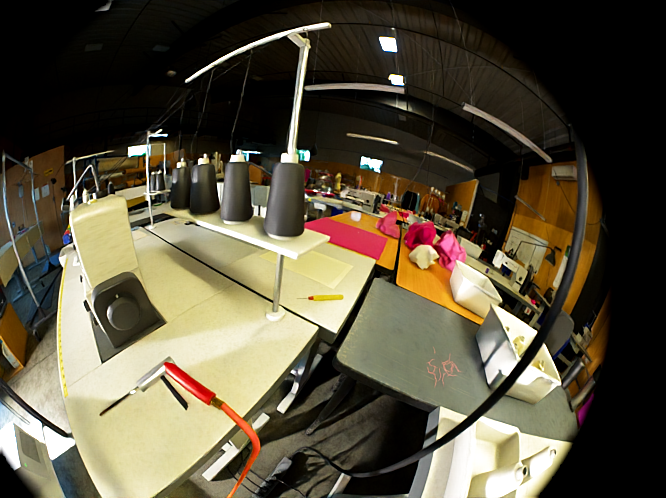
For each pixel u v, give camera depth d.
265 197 0.673
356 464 0.616
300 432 0.782
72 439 0.313
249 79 6.021
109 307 0.232
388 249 1.013
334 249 0.822
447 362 0.344
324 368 1.146
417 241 1.125
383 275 2.380
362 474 0.224
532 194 1.716
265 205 0.689
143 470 0.118
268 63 4.287
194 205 0.316
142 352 0.285
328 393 0.991
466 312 0.540
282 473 0.566
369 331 0.437
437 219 3.400
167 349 0.306
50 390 0.434
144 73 3.327
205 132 9.100
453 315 0.517
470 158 5.553
